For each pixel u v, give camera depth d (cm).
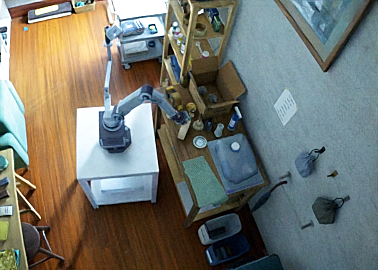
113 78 330.5
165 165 291.3
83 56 339.7
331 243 161.8
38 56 331.5
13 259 162.6
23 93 305.5
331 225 159.3
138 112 225.9
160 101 165.5
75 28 359.4
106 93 198.3
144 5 285.3
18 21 354.6
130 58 327.7
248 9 190.4
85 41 351.0
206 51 247.1
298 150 176.7
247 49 205.6
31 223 245.5
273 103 191.4
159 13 280.2
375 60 109.1
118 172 201.9
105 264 240.5
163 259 250.0
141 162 207.7
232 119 221.5
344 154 139.5
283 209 208.4
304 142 169.3
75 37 352.5
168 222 266.0
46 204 255.9
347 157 137.9
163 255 251.6
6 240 169.6
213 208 259.4
